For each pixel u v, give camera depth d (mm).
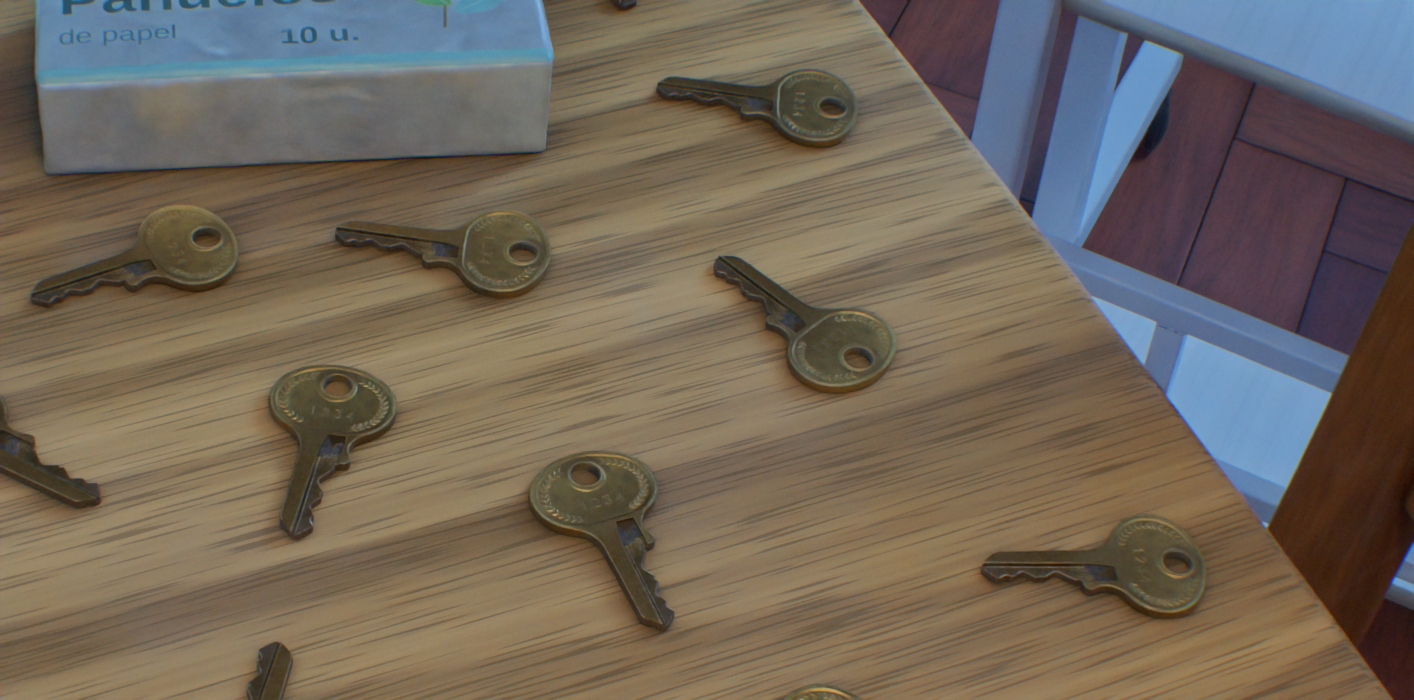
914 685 497
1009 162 1316
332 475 522
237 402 533
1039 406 546
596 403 539
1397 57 1238
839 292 564
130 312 548
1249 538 526
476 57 566
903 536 521
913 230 578
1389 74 1229
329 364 541
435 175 580
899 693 495
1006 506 527
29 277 553
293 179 577
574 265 564
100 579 502
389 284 557
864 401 544
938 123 602
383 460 525
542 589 507
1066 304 566
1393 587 1431
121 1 572
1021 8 1255
